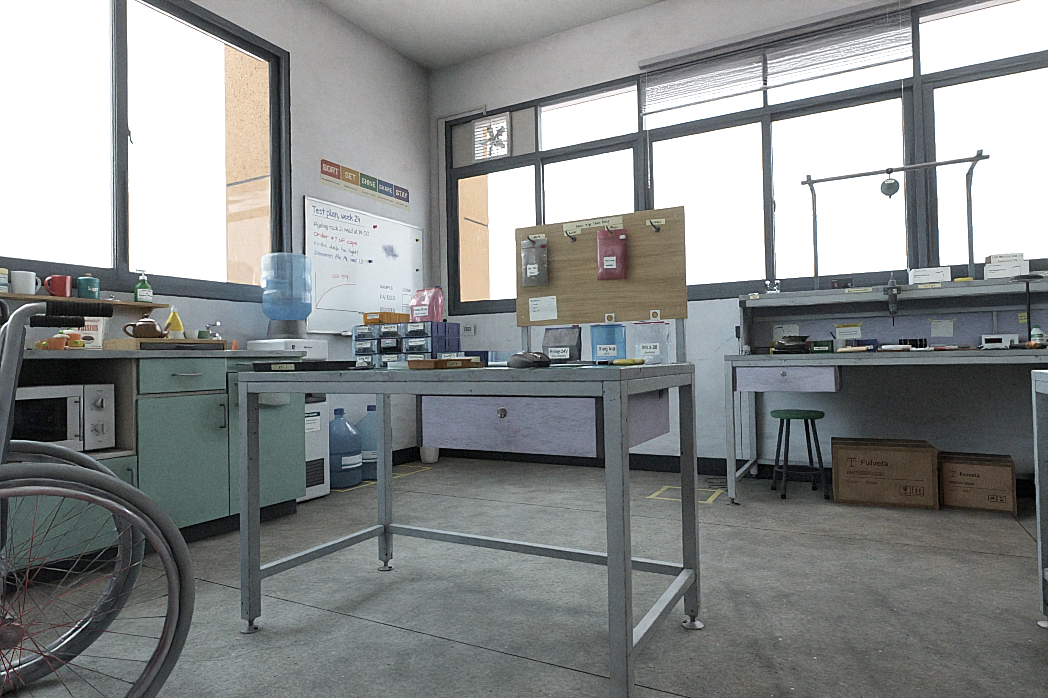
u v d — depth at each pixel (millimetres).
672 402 4148
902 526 2751
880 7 3539
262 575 1842
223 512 2793
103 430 2420
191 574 1306
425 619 1864
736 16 3970
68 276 2695
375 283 4492
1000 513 2935
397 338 2107
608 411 1272
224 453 2805
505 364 1776
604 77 4398
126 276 3001
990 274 3139
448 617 1876
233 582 2216
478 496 3534
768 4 3878
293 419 3147
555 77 4583
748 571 2220
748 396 3865
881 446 3137
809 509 3085
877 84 3593
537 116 4667
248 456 1806
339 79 4255
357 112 4399
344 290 4223
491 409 1415
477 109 4909
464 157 5010
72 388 2359
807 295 3487
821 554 2391
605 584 2122
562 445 1329
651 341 1699
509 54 4774
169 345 2604
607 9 4280
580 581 2155
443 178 5064
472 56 4903
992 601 1911
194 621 1885
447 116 5037
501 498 3471
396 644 1703
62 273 2763
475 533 2780
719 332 4005
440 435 1483
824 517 2929
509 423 1392
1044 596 1720
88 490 1192
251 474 1813
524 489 3699
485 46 4751
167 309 3161
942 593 1982
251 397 1820
